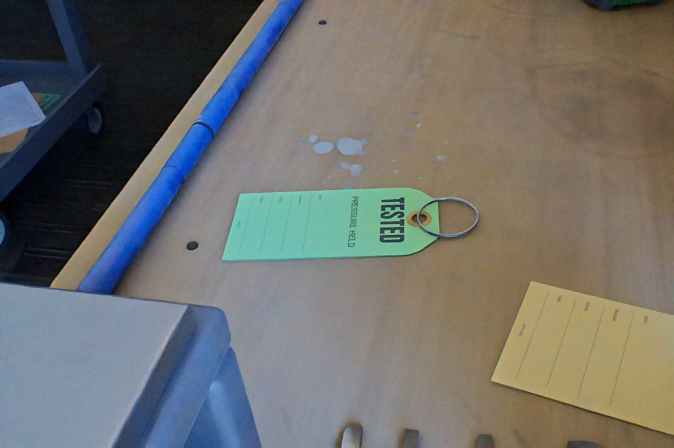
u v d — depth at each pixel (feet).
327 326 1.218
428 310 1.222
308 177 1.543
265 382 1.143
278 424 1.081
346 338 1.194
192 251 1.399
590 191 1.413
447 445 1.026
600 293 1.212
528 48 1.869
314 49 1.988
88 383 0.637
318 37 2.040
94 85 7.001
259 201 1.491
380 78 1.830
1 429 0.609
